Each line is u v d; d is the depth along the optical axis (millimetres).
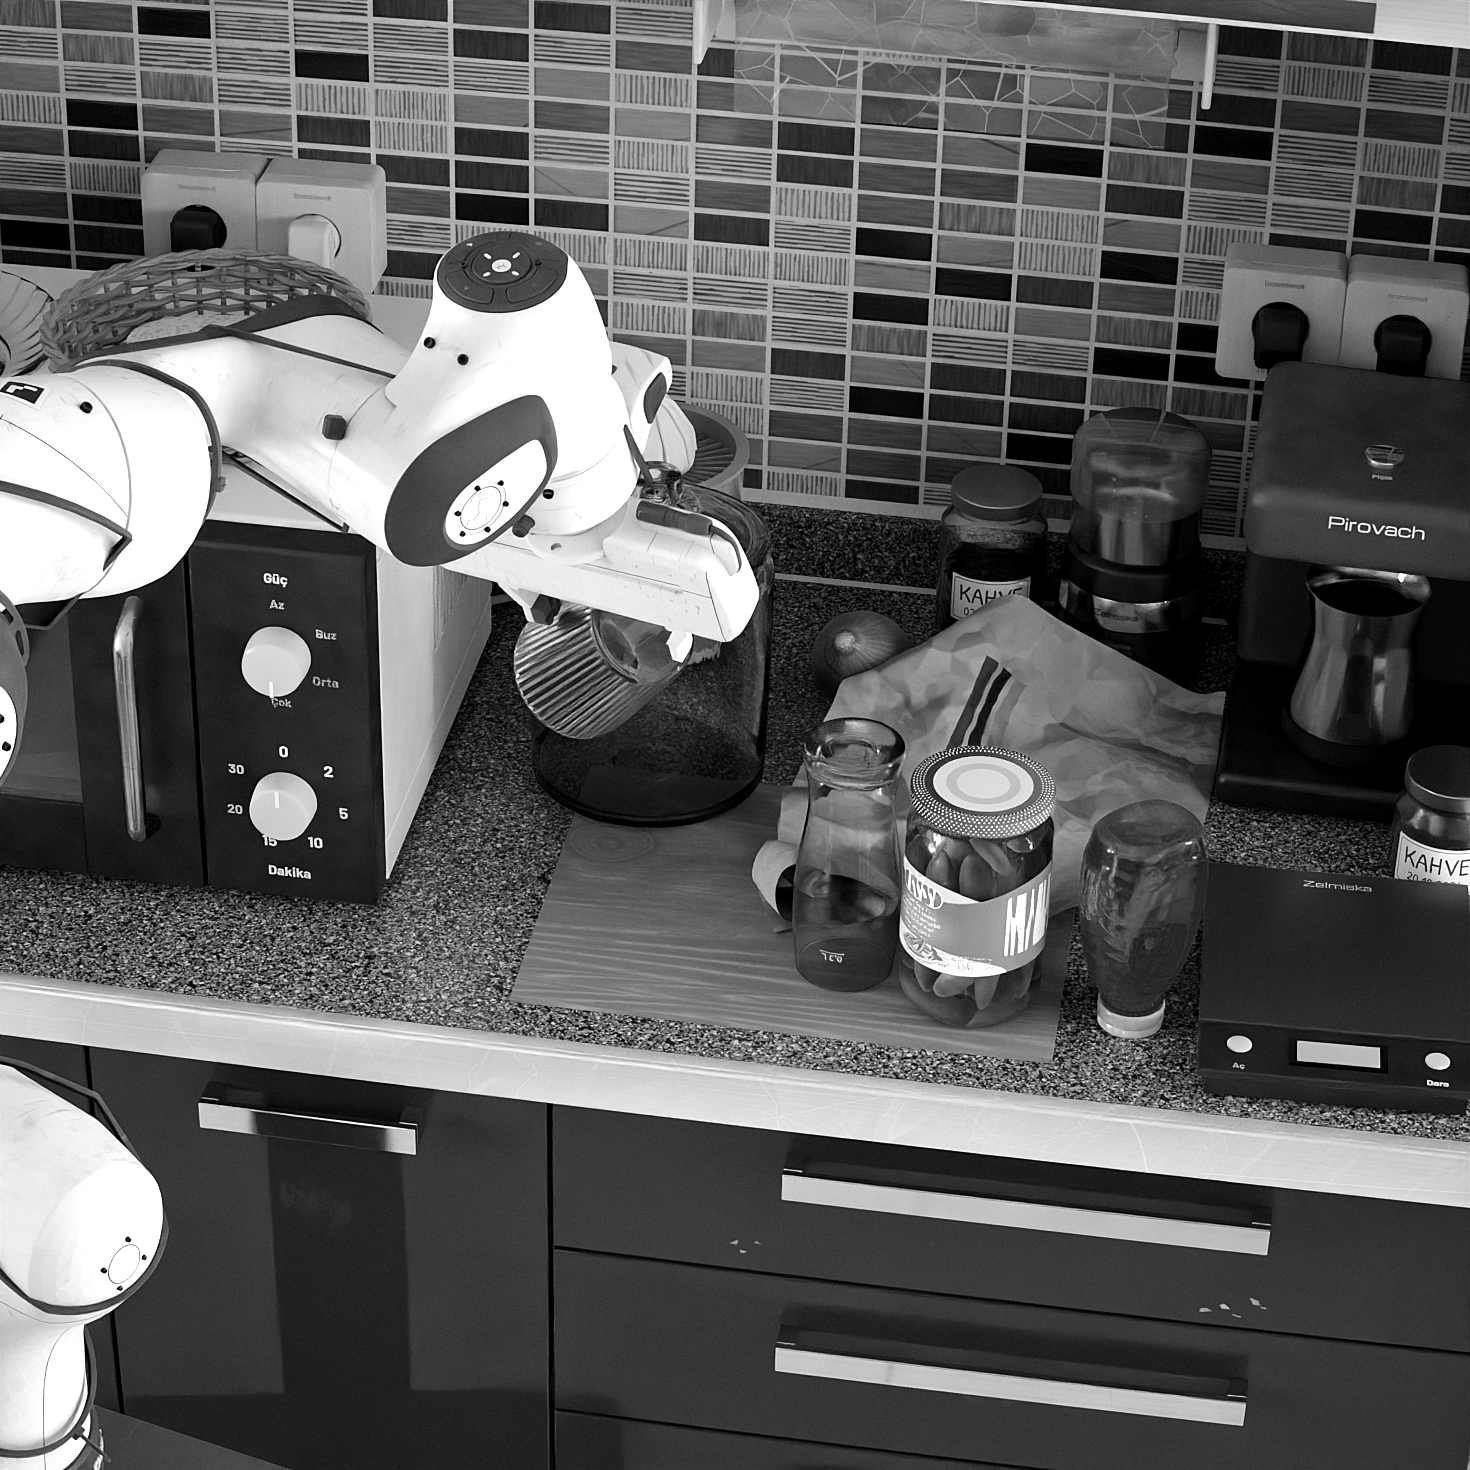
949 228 2656
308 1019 2344
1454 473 2451
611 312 2733
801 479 2782
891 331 2706
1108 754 2589
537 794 2558
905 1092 2298
